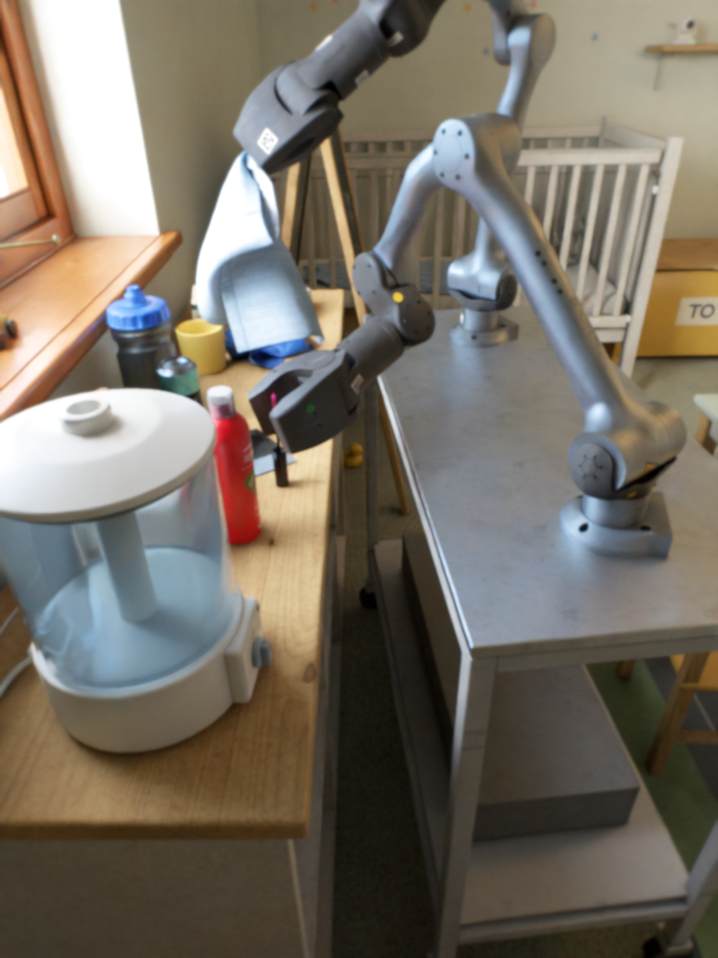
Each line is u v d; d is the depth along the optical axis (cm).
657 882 96.2
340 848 122.8
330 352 82.3
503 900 94.6
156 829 49.9
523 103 101.2
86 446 44.4
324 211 307.0
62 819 50.0
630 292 258.7
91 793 51.7
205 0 178.7
